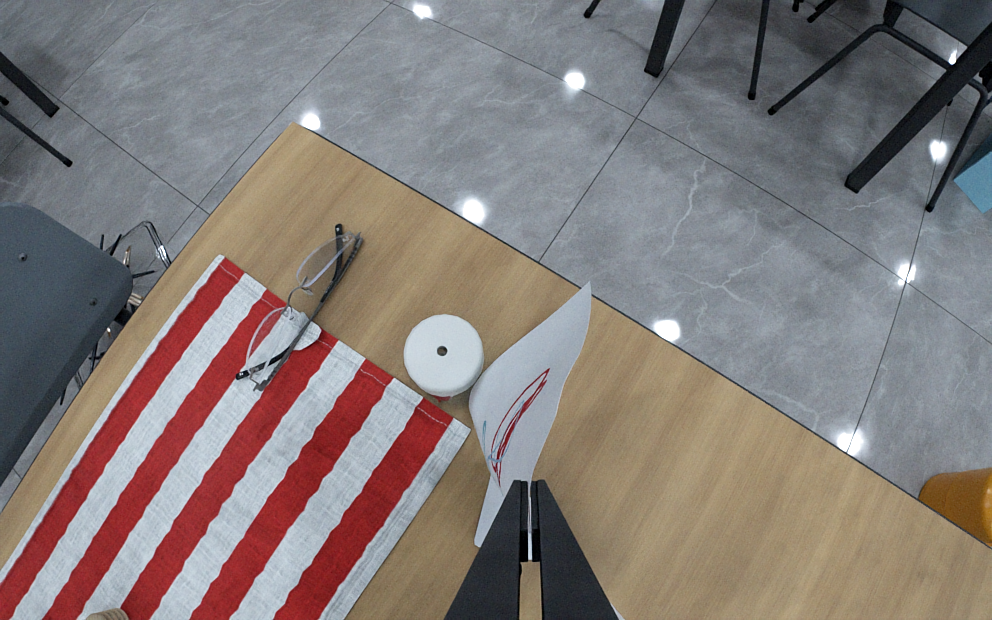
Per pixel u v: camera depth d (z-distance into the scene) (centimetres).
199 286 38.4
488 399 27.5
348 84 137.5
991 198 121.6
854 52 144.5
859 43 103.6
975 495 85.0
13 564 31.2
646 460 34.6
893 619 30.6
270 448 34.7
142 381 36.0
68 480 33.5
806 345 114.4
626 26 144.6
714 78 138.7
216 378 36.2
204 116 135.1
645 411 35.7
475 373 29.3
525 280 38.7
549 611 9.3
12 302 39.3
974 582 31.1
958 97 140.6
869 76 141.4
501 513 13.8
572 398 36.0
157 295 38.3
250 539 32.7
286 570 32.1
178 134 133.4
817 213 125.3
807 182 128.2
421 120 133.3
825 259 121.3
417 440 35.0
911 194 127.9
